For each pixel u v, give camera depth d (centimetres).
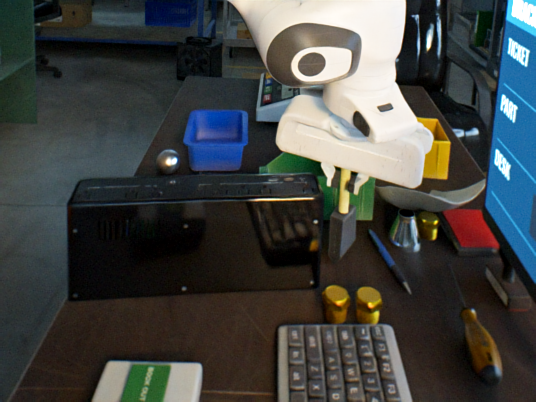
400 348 67.2
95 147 310.6
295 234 73.8
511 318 73.0
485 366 62.2
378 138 65.2
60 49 489.4
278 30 62.5
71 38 457.6
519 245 58.0
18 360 174.4
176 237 71.9
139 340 66.7
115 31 475.2
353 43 63.2
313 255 74.7
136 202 70.5
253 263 73.9
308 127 76.0
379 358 62.9
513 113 60.3
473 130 226.8
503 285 75.5
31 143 312.9
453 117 229.4
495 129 65.0
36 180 274.9
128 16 531.6
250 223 72.8
